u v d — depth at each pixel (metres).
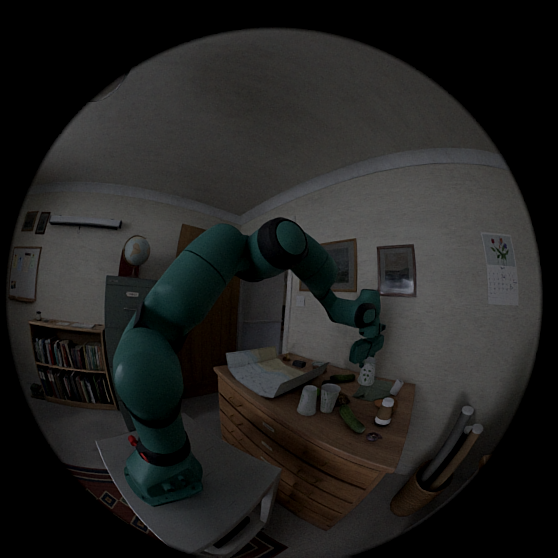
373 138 0.636
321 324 1.246
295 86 0.372
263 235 0.286
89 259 0.959
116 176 0.852
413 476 0.288
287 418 0.526
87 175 0.587
